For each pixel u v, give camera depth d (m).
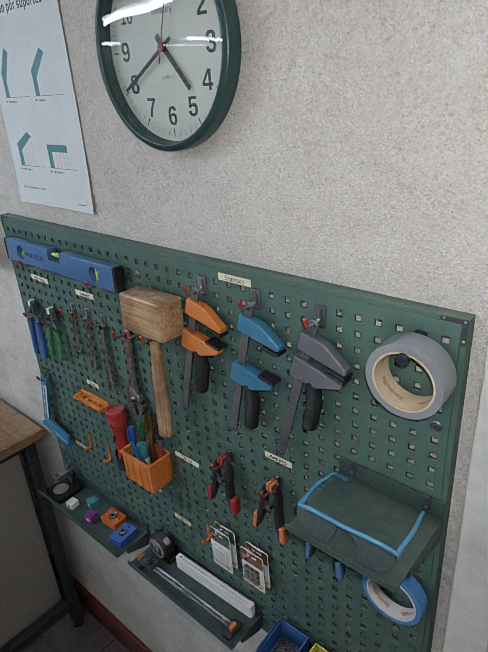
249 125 0.748
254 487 1.017
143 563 1.286
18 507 1.723
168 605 1.557
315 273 0.764
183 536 1.287
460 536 0.743
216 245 0.879
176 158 0.869
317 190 0.712
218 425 1.028
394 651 0.915
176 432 1.135
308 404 0.792
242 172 0.787
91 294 1.163
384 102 0.611
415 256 0.653
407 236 0.651
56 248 1.194
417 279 0.662
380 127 0.624
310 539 0.718
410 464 0.747
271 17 0.666
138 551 1.561
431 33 0.553
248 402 0.885
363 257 0.702
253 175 0.775
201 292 0.911
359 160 0.657
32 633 1.843
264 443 0.948
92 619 2.032
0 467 1.640
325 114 0.665
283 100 0.698
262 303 0.826
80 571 2.000
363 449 0.795
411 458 0.741
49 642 1.957
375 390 0.683
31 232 1.246
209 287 0.895
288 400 0.868
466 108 0.556
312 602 1.026
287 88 0.687
